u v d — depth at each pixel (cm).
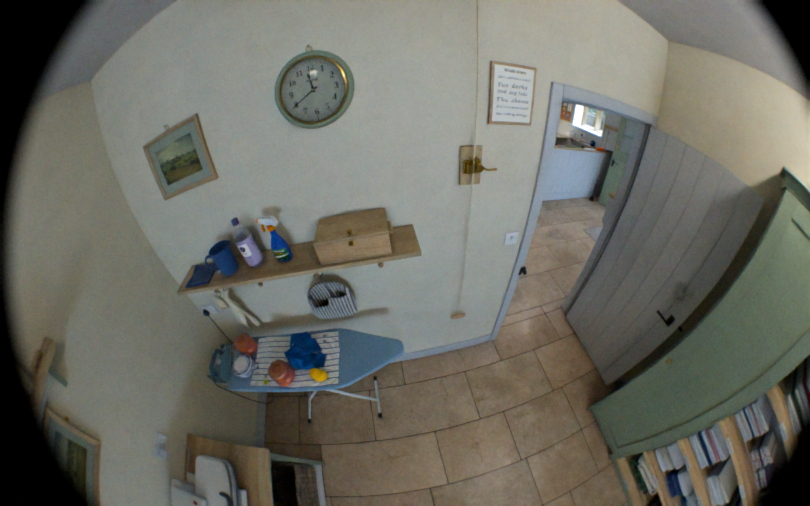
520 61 71.4
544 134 94.9
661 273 108.2
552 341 206.5
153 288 77.1
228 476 50.3
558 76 76.3
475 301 166.8
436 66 70.0
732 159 46.6
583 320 196.2
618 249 147.4
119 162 45.6
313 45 55.7
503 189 111.0
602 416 126.5
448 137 89.6
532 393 170.2
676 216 91.6
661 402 76.6
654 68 69.2
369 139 83.8
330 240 86.5
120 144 41.4
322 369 111.6
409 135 86.1
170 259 88.3
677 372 70.3
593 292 180.8
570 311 216.1
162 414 55.0
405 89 74.0
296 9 44.6
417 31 60.1
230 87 54.9
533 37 64.3
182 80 43.6
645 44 59.6
